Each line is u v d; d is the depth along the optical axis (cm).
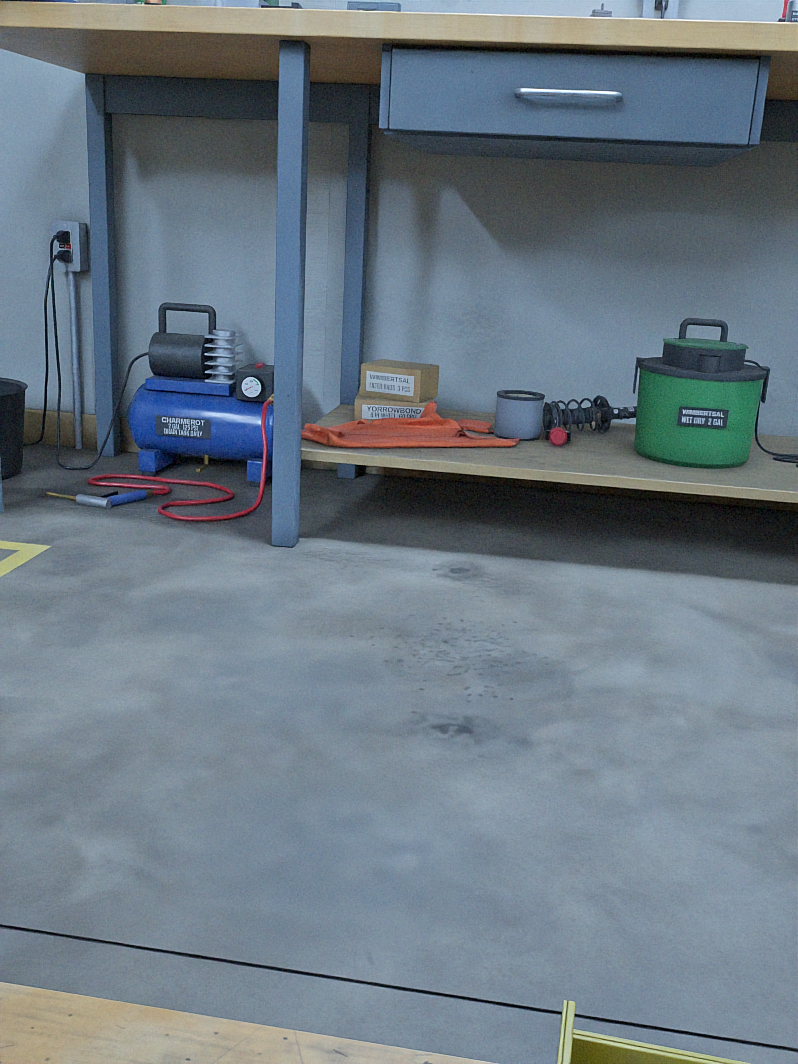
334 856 105.3
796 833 113.9
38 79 247.7
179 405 241.3
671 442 202.2
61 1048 51.3
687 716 139.8
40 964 88.4
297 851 105.8
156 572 183.1
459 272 244.7
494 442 209.8
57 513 214.0
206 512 220.3
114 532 203.8
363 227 237.3
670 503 247.7
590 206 236.2
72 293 258.0
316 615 167.7
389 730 131.7
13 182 255.5
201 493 234.5
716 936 96.5
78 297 261.0
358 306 242.4
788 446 227.7
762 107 166.8
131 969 88.4
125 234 254.7
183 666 146.6
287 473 196.2
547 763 125.7
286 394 192.0
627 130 169.9
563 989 88.8
